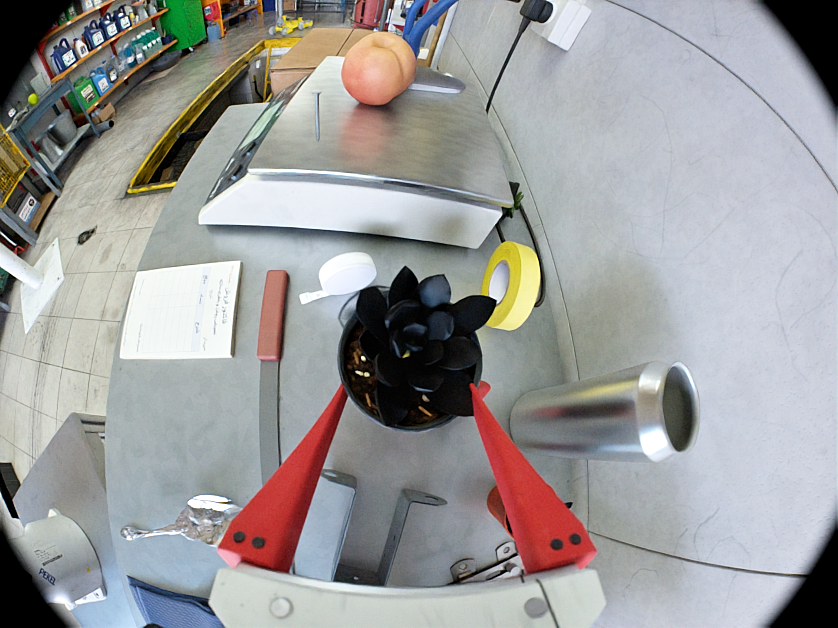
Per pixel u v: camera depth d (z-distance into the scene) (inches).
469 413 6.08
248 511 2.65
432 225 10.54
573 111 9.85
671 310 6.44
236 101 92.63
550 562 2.17
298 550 6.76
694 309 5.60
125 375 6.99
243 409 8.09
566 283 11.70
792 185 2.04
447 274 11.80
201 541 5.83
